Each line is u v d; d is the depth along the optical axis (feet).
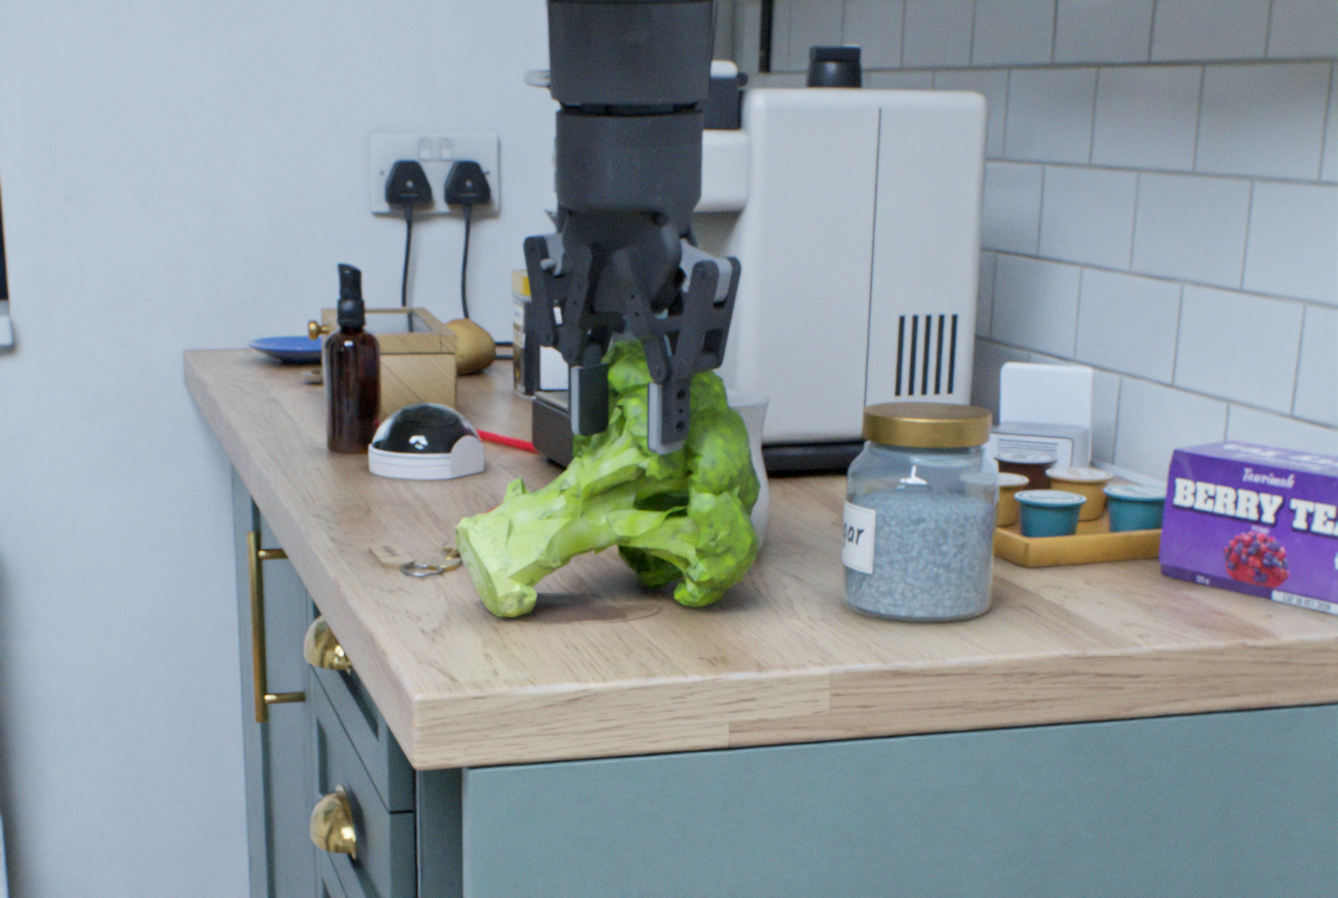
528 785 3.298
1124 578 4.021
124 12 7.070
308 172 7.391
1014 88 5.527
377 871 4.870
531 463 5.211
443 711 3.218
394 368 5.711
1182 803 3.640
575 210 3.366
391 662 3.391
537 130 7.559
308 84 7.300
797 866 3.473
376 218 7.503
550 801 3.317
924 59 6.057
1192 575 3.983
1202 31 4.640
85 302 7.326
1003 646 3.512
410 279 7.603
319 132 7.359
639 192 3.302
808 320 4.910
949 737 3.475
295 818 6.509
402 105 7.406
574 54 3.244
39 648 7.656
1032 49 5.415
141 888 8.046
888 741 3.446
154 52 7.134
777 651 3.465
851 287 4.919
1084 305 5.245
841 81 4.960
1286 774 3.679
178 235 7.340
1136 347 5.014
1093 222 5.171
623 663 3.382
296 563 4.544
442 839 4.451
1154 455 4.969
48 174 7.164
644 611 3.725
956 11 5.831
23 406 7.378
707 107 4.717
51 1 6.999
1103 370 5.176
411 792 4.471
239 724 7.948
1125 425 5.091
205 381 6.641
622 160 3.282
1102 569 4.097
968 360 5.081
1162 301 4.884
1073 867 3.620
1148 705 3.555
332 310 6.297
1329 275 4.252
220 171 7.311
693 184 3.354
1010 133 5.568
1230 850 3.698
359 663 3.722
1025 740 3.516
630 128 3.263
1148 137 4.892
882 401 5.035
